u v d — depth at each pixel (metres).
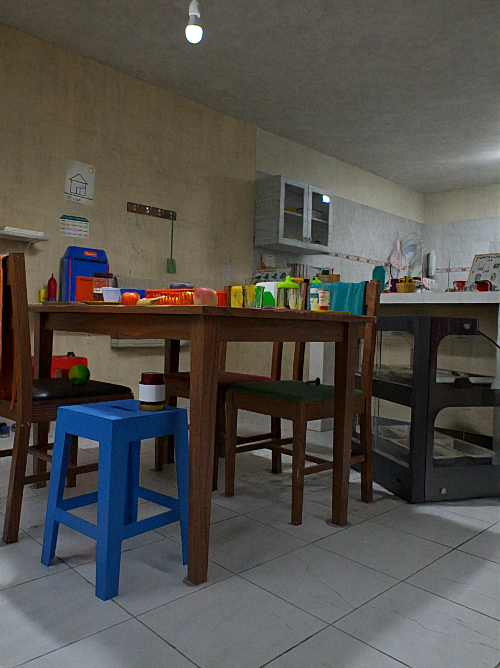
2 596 1.331
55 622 1.226
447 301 2.881
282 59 3.576
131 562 1.542
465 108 4.260
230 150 4.596
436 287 6.804
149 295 2.043
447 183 6.451
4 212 3.304
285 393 1.928
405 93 4.027
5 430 3.048
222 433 2.465
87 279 3.480
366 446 2.121
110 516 1.343
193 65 3.703
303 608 1.324
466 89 3.924
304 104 4.291
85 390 1.822
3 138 3.285
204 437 1.417
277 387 2.059
